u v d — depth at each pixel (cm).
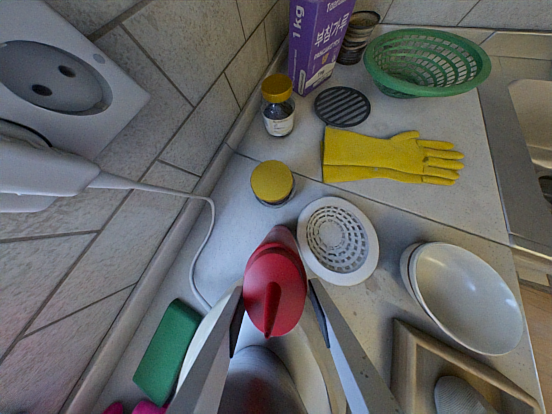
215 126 25.6
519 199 23.5
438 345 16.6
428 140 28.0
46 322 12.6
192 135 21.3
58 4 8.5
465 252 17.7
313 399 13.0
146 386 18.2
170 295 23.4
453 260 19.6
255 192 17.8
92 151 9.5
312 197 27.3
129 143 14.1
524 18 31.2
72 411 16.5
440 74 36.3
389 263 21.8
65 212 11.5
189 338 19.7
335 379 13.3
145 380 18.4
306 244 21.2
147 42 12.9
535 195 23.5
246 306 8.5
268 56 36.5
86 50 8.0
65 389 15.9
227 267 24.1
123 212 15.7
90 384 17.5
